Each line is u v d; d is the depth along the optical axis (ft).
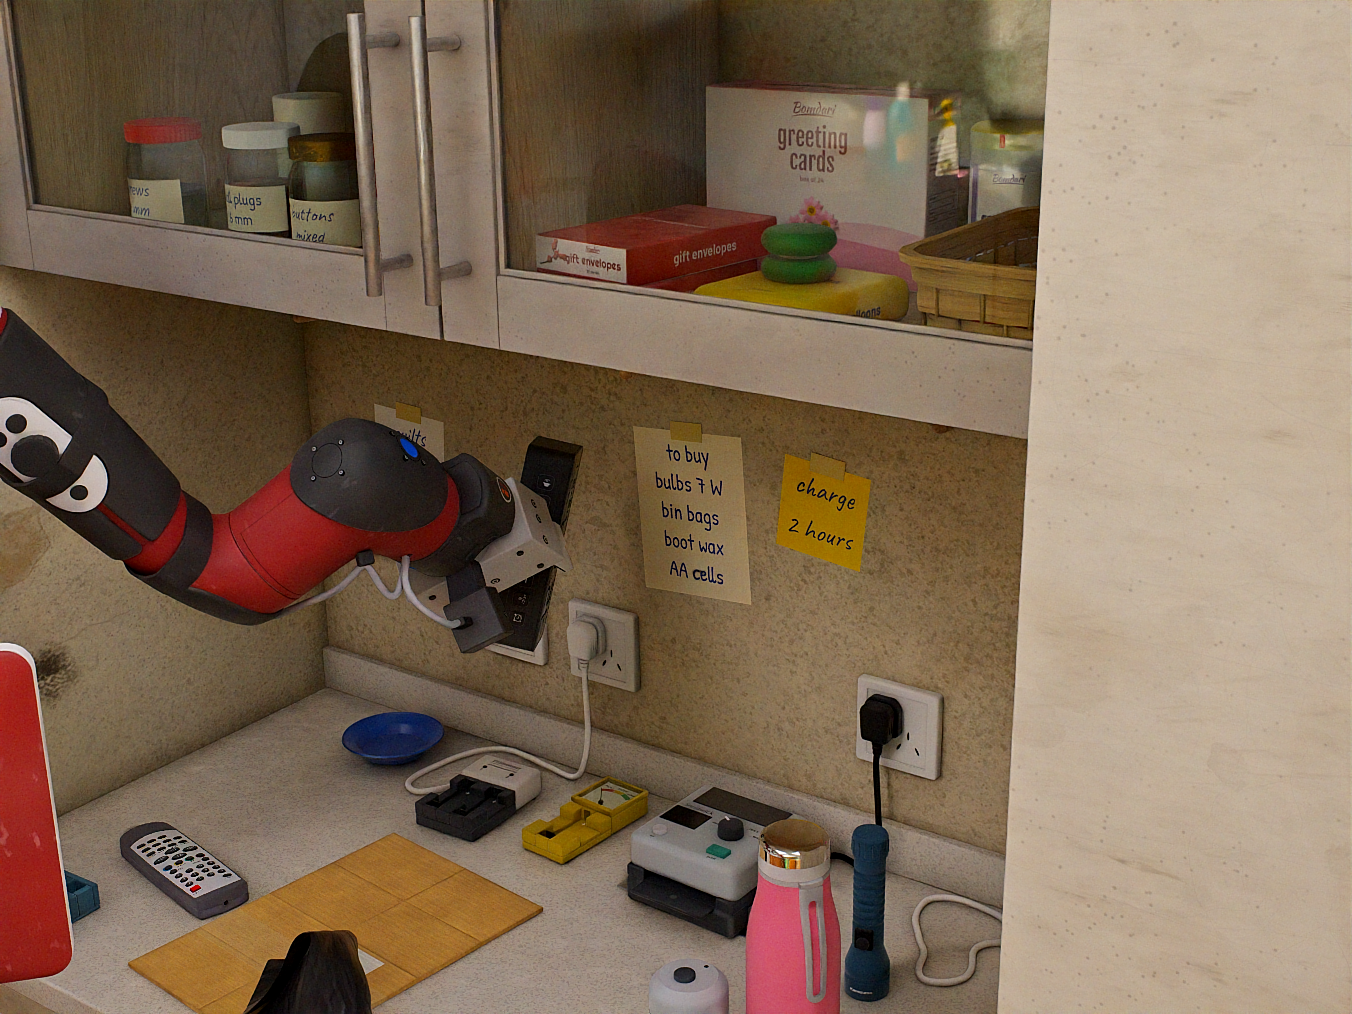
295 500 4.381
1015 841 3.098
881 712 5.287
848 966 4.888
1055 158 2.715
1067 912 3.076
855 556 5.317
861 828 4.799
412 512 4.458
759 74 5.029
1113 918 3.025
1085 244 2.725
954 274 3.752
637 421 5.664
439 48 4.045
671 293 3.958
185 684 6.294
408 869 5.549
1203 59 2.546
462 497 4.673
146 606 6.087
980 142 4.397
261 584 4.421
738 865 5.140
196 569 4.363
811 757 5.628
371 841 5.748
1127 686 2.890
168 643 6.196
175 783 6.141
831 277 4.190
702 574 5.678
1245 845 2.845
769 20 4.963
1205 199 2.599
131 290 5.804
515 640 5.277
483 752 6.323
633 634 5.886
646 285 4.245
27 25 5.251
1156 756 2.894
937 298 3.809
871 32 4.793
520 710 6.281
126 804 6.003
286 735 6.481
